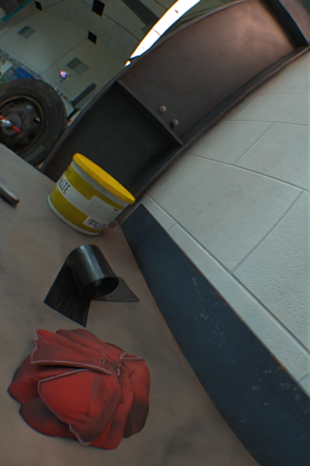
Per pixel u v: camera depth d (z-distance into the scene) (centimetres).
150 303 27.7
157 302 28.9
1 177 21.7
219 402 14.1
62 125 102.6
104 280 20.7
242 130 49.5
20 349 8.1
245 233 31.6
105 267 18.5
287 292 21.6
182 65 50.8
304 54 53.7
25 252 16.1
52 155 44.6
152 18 403.0
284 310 20.5
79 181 27.0
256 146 41.6
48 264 17.8
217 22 41.5
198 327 22.1
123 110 53.7
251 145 43.1
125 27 556.2
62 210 27.9
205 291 24.7
